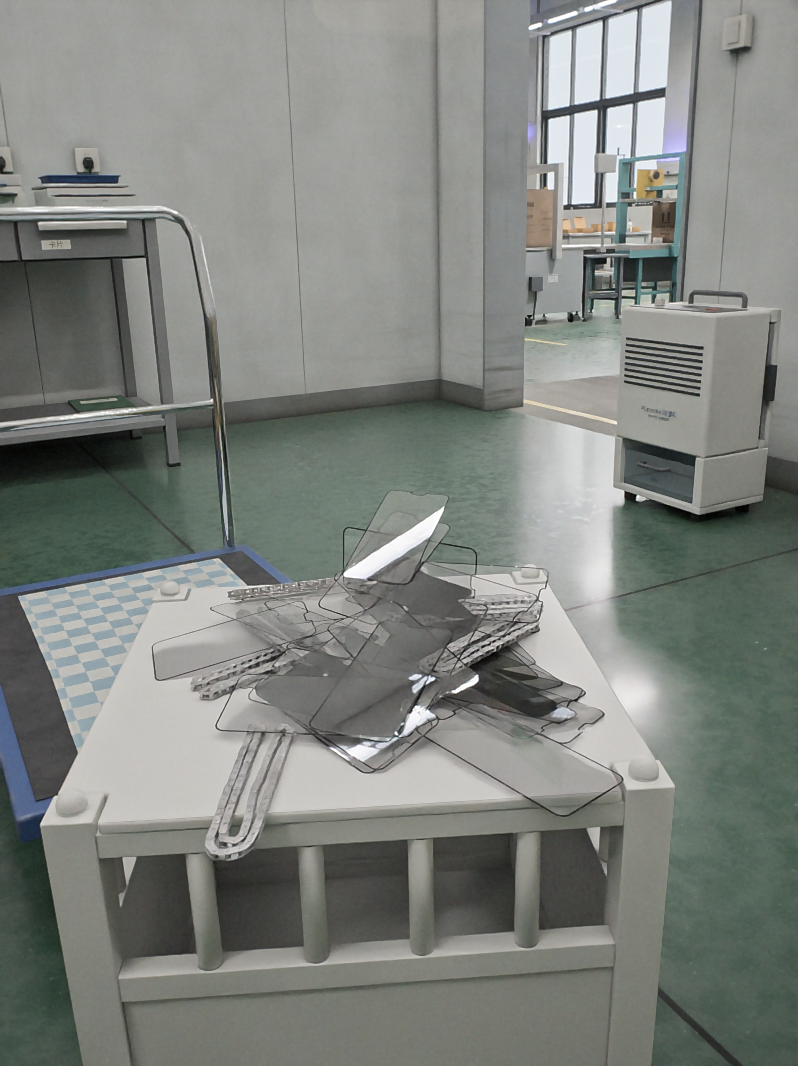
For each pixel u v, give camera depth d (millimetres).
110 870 635
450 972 657
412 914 644
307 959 649
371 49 3985
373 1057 680
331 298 4200
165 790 631
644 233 11414
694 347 2463
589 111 13848
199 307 3917
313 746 681
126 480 3198
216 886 1091
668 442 2612
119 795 626
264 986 649
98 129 3546
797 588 2107
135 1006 650
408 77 4101
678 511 2699
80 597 1634
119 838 603
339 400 4351
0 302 3538
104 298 3720
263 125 3847
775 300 2789
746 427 2558
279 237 4007
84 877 608
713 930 1087
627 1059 693
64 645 1441
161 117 3645
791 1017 963
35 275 3573
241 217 3904
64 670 1357
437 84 4169
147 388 3900
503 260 4106
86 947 626
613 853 657
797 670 1719
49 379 3699
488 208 4000
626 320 2676
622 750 666
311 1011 663
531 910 646
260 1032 666
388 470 3246
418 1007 669
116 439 3862
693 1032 949
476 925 1022
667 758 1444
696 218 3001
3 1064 930
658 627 1919
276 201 3959
